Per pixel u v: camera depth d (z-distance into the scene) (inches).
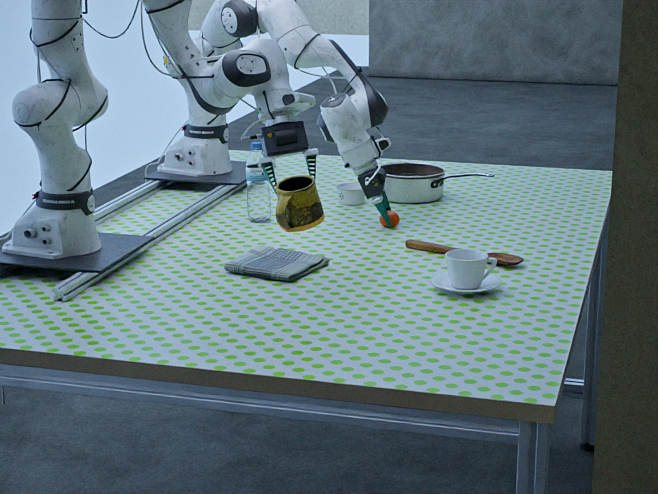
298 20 124.59
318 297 102.22
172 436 162.25
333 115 119.64
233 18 126.44
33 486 148.45
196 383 87.20
